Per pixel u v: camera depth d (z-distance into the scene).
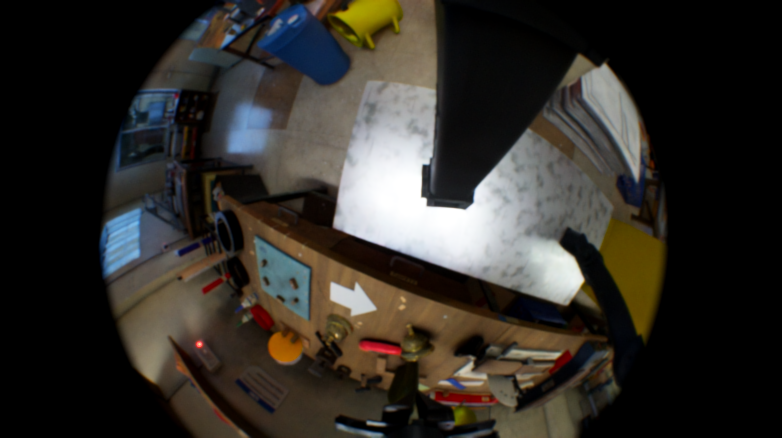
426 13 0.480
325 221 1.020
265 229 0.418
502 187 0.283
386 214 0.368
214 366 0.313
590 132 0.325
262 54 0.645
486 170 0.106
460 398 0.450
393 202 0.355
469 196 0.179
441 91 0.056
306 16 0.259
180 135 1.046
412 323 0.387
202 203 1.025
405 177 0.331
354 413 0.451
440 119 0.072
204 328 0.444
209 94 1.087
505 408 0.456
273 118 1.099
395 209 0.359
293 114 1.050
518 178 0.266
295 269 0.415
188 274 0.407
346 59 0.742
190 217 0.777
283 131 1.121
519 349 0.327
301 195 0.935
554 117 0.525
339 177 1.141
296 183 1.246
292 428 0.284
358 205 0.377
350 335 0.471
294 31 0.307
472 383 0.440
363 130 0.318
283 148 1.174
